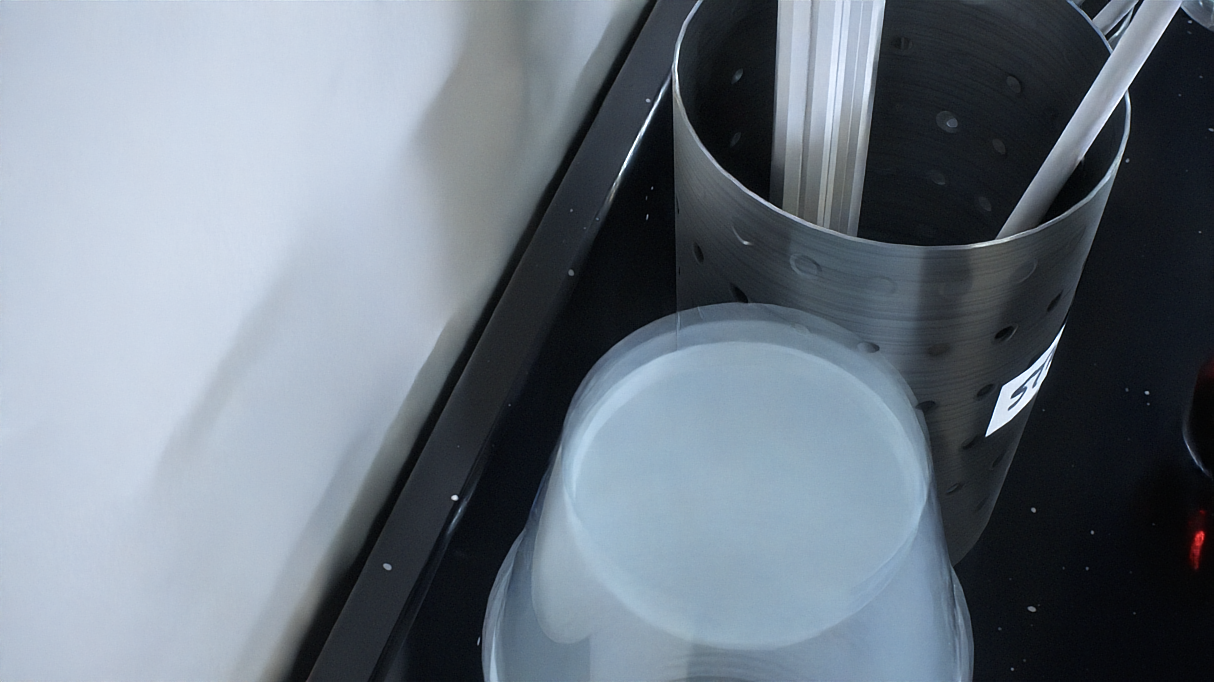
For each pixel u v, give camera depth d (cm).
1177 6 28.3
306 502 33.2
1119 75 30.0
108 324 23.5
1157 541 44.5
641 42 44.4
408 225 34.6
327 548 35.1
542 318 38.7
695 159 32.9
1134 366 48.2
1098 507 45.3
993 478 40.6
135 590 26.6
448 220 36.9
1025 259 31.5
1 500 21.8
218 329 27.2
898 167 42.6
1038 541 44.7
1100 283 50.2
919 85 40.0
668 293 50.4
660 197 45.9
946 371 34.2
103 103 21.7
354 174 31.0
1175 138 54.1
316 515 34.0
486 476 36.6
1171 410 47.2
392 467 37.9
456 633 37.8
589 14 42.9
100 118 21.7
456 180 36.7
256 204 27.3
